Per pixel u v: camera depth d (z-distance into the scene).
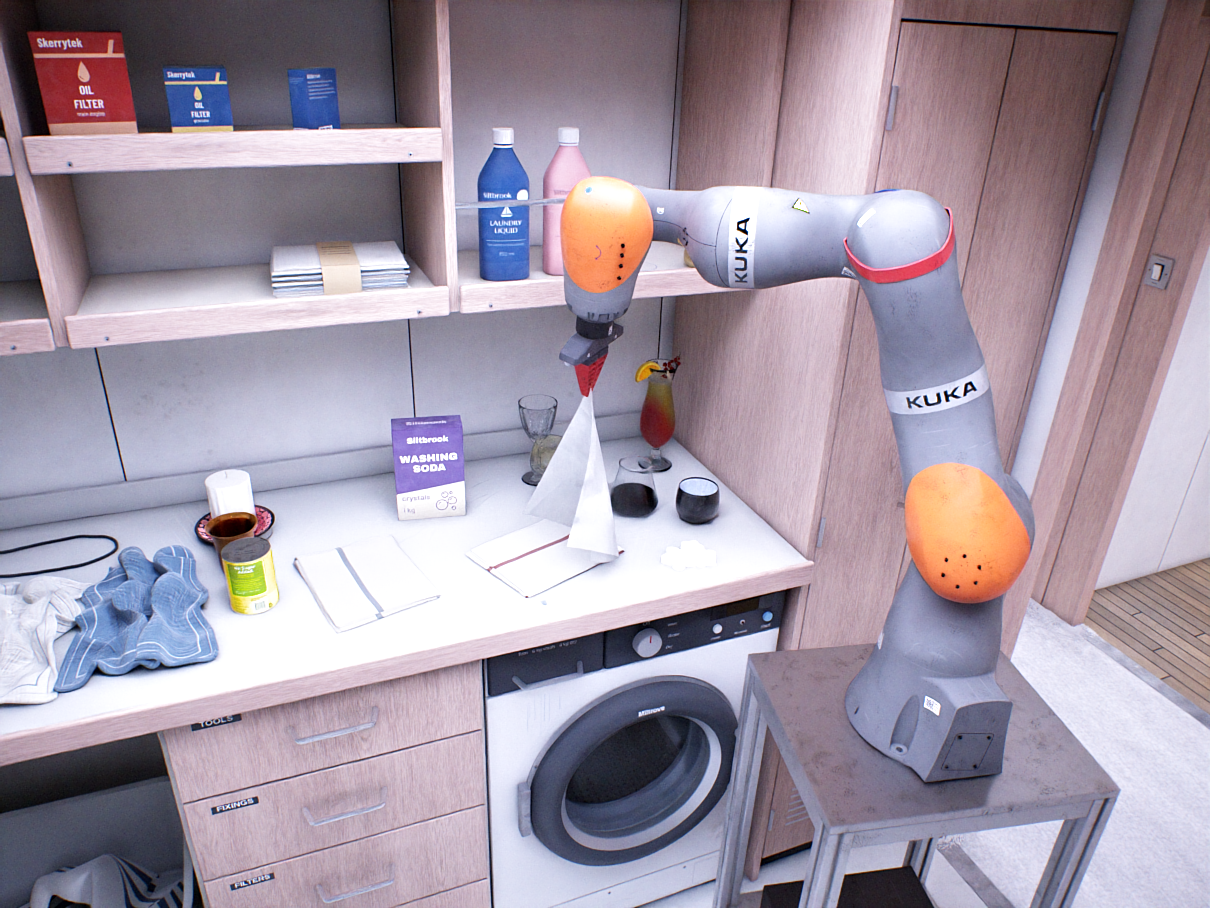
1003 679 1.511
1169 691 2.669
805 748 1.353
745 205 1.139
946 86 1.311
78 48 1.118
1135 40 1.388
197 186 1.510
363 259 1.462
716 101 1.652
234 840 1.404
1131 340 2.596
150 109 1.434
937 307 1.077
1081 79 1.403
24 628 1.314
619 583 1.533
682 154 1.804
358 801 1.468
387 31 1.520
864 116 1.310
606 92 1.713
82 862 1.821
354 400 1.785
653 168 1.818
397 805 1.506
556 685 1.562
